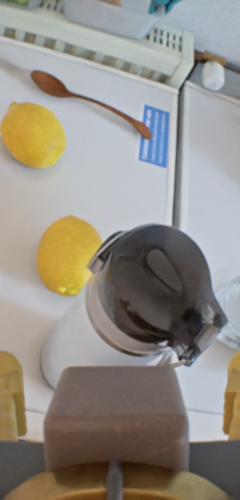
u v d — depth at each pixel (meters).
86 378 0.122
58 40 0.717
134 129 0.700
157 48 0.719
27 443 0.128
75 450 0.099
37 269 0.523
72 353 0.387
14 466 0.115
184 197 0.671
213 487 0.098
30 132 0.555
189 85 0.781
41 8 0.681
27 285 0.543
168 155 0.698
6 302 0.527
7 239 0.560
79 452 0.099
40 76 0.675
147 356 0.331
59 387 0.116
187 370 0.559
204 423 0.536
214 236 0.659
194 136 0.733
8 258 0.550
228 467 0.112
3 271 0.542
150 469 0.096
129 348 0.319
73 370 0.128
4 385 0.205
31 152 0.563
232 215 0.686
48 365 0.460
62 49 0.741
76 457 0.099
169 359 0.565
